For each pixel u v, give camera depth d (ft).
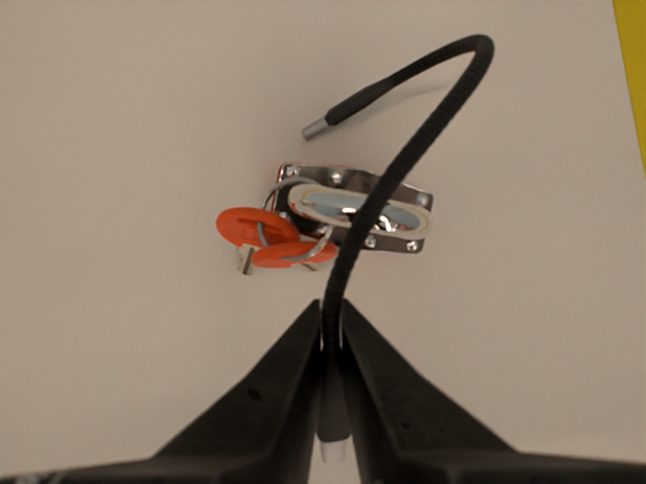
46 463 0.666
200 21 0.628
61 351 0.654
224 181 0.647
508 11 0.648
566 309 0.688
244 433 0.244
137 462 0.207
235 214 0.498
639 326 0.696
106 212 0.642
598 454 0.709
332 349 0.387
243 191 0.649
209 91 0.636
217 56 0.633
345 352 0.353
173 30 0.627
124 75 0.628
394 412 0.258
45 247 0.641
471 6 0.645
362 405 0.305
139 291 0.653
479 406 0.693
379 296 0.672
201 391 0.669
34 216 0.637
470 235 0.671
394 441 0.236
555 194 0.673
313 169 0.533
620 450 0.711
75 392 0.660
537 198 0.672
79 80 0.626
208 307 0.660
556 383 0.697
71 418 0.663
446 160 0.661
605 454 0.710
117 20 0.622
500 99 0.658
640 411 0.707
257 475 0.208
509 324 0.685
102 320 0.654
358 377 0.310
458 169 0.663
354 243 0.353
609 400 0.703
